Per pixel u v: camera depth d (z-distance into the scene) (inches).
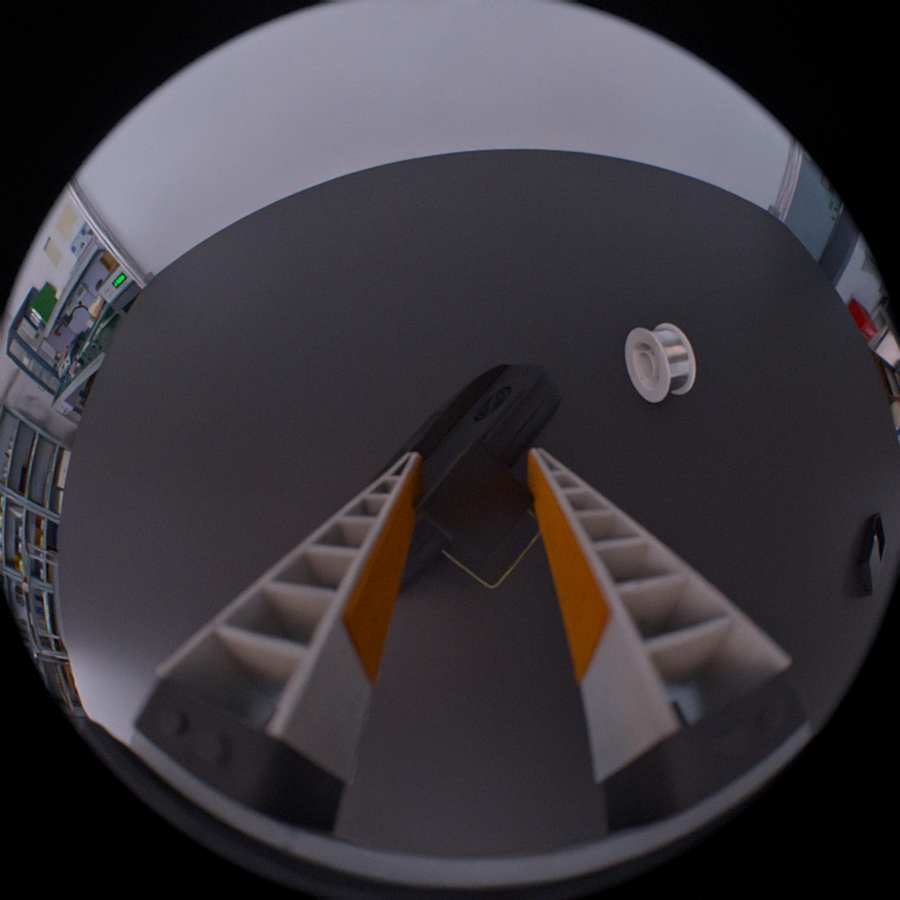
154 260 20.91
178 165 11.80
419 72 10.34
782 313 8.82
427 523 4.39
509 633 6.98
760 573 5.94
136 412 12.88
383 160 18.25
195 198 16.38
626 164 15.31
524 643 6.83
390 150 17.38
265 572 8.40
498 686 6.50
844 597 3.84
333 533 2.76
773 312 8.92
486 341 10.05
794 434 7.01
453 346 10.16
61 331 38.01
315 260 13.74
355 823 4.71
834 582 4.45
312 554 2.35
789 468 6.71
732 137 7.85
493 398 5.97
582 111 12.50
